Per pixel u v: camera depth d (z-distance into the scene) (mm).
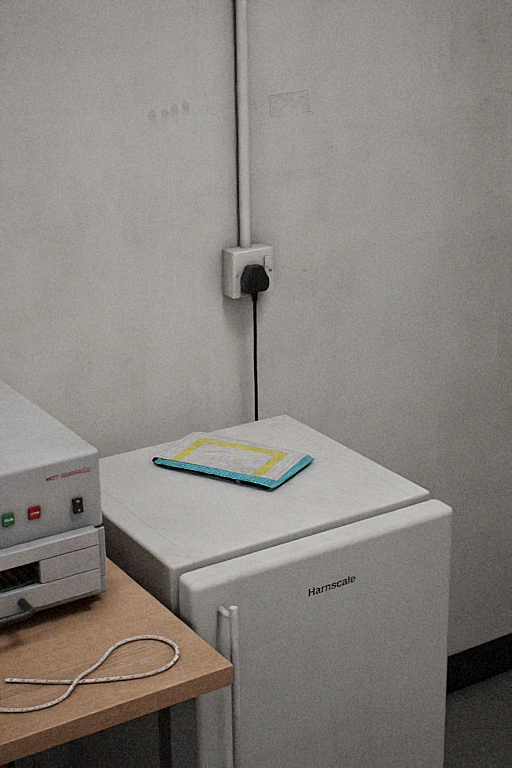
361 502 2216
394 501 2220
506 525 3114
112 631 1877
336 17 2488
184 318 2494
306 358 2671
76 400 2421
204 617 1990
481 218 2813
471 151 2748
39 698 1723
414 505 2212
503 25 2702
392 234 2699
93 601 1958
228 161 2451
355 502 2216
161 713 1849
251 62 2419
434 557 2211
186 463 2346
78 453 1872
